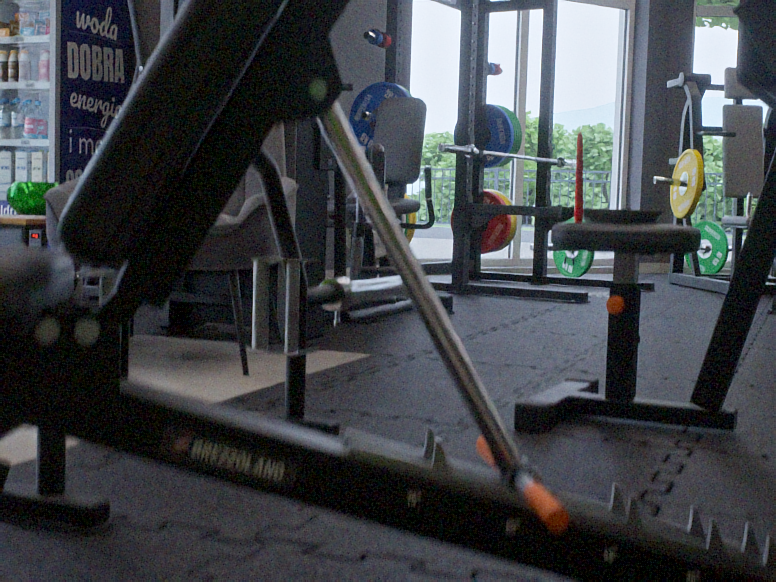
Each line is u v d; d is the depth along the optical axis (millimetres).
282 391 2947
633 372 2637
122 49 5936
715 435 2536
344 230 4019
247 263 3196
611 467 2189
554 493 1139
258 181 3639
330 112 1045
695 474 2152
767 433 2577
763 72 2346
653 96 9041
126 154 899
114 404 1011
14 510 1714
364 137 6591
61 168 5521
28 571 1486
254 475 1040
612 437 2479
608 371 2640
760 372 3573
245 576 1492
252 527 1716
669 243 2472
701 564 1106
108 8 5802
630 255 2609
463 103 6344
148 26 5997
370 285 2621
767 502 1958
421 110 5136
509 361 3652
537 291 6157
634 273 2610
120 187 906
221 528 1706
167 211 1020
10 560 1528
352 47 7049
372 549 1625
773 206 2458
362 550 1619
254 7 901
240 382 3071
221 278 3957
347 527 1731
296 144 3768
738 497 1987
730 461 2274
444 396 2945
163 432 1026
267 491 1043
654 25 8984
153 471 2047
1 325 895
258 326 2286
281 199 2237
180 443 1028
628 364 2619
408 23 7755
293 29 1022
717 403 2533
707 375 2539
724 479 2118
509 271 8393
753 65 2223
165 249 1023
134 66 6045
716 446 2416
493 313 5283
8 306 892
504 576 1523
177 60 890
